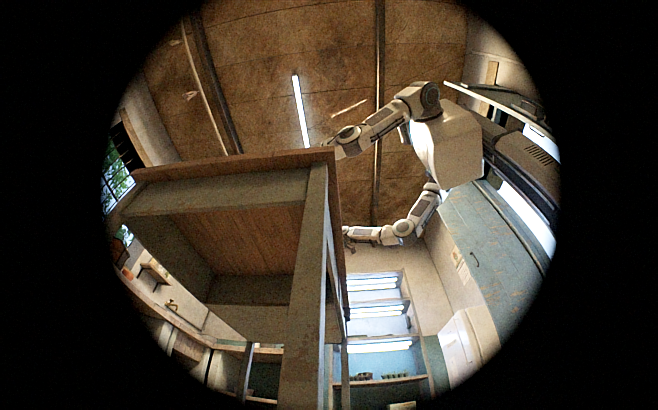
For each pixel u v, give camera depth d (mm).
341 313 713
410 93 673
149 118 2007
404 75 1952
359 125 709
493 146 610
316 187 371
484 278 1256
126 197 420
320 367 165
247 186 418
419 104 697
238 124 2262
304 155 440
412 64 1885
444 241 2693
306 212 320
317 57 1863
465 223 1642
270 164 454
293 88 2039
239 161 449
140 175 469
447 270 2624
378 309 2307
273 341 917
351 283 2620
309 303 207
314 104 2137
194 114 2172
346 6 1598
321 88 2041
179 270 572
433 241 3062
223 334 2494
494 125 659
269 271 729
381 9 1516
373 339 1944
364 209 3077
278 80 1988
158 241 507
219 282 728
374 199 2791
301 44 1793
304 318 195
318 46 1805
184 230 597
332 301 643
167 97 2036
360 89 2043
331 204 528
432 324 2376
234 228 586
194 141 2377
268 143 2418
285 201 366
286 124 2270
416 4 1558
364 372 1900
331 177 476
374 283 2708
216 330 2538
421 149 812
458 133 644
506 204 1737
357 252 3391
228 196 397
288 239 615
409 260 3164
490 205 1708
